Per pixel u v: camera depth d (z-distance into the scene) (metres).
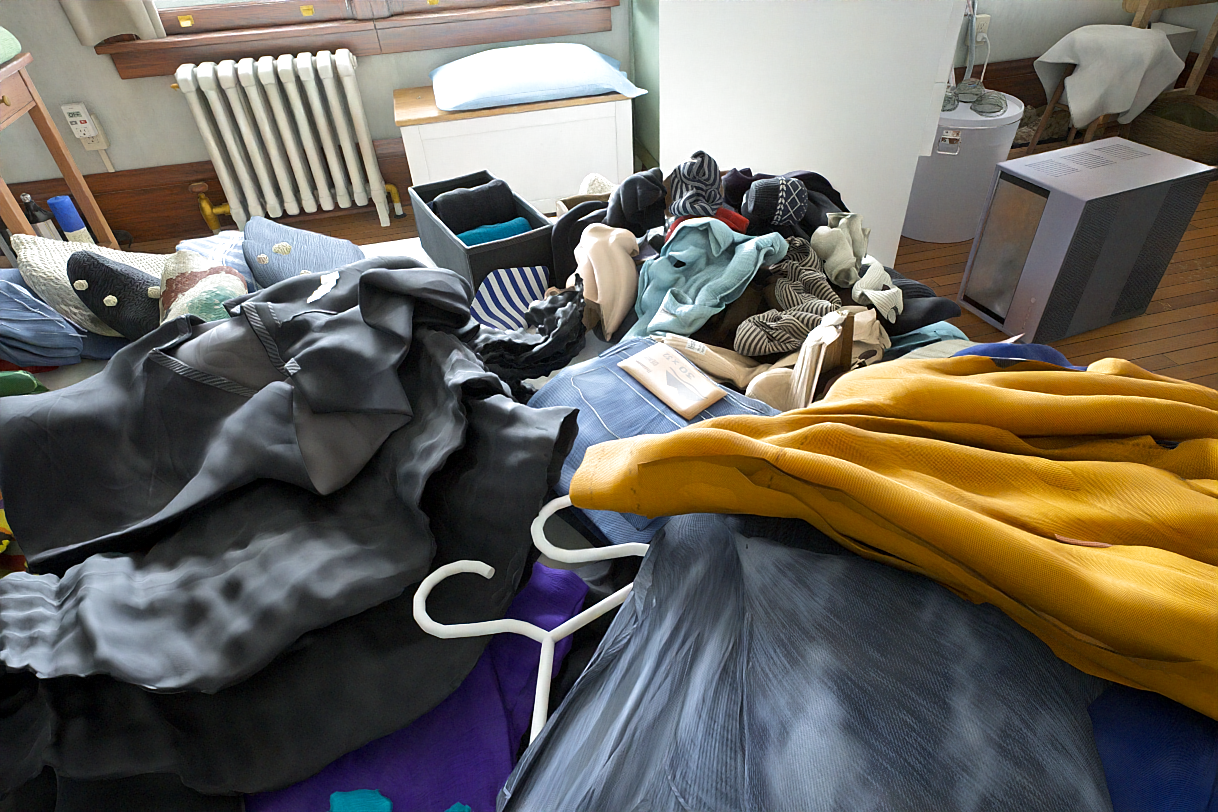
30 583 0.490
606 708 0.366
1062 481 0.436
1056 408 0.470
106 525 0.616
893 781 0.321
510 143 2.566
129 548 0.586
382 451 0.587
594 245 0.949
